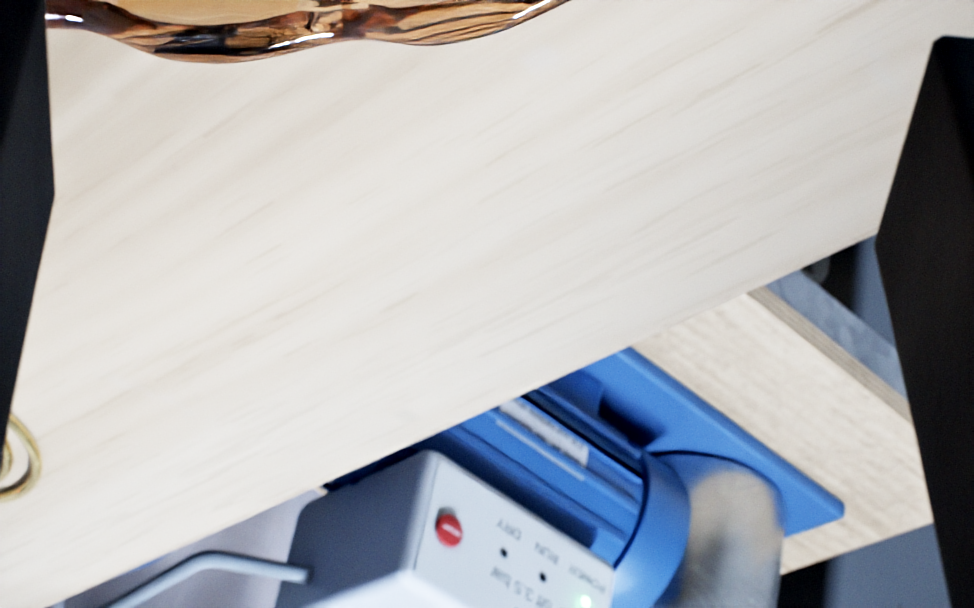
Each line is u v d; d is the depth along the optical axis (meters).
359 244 0.372
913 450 1.279
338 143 0.350
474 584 1.088
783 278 1.219
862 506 1.341
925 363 0.065
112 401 0.432
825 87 0.318
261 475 0.445
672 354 1.242
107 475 0.458
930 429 0.064
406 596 1.070
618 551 1.205
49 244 0.390
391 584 1.065
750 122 0.328
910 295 0.067
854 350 1.247
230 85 0.343
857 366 1.239
